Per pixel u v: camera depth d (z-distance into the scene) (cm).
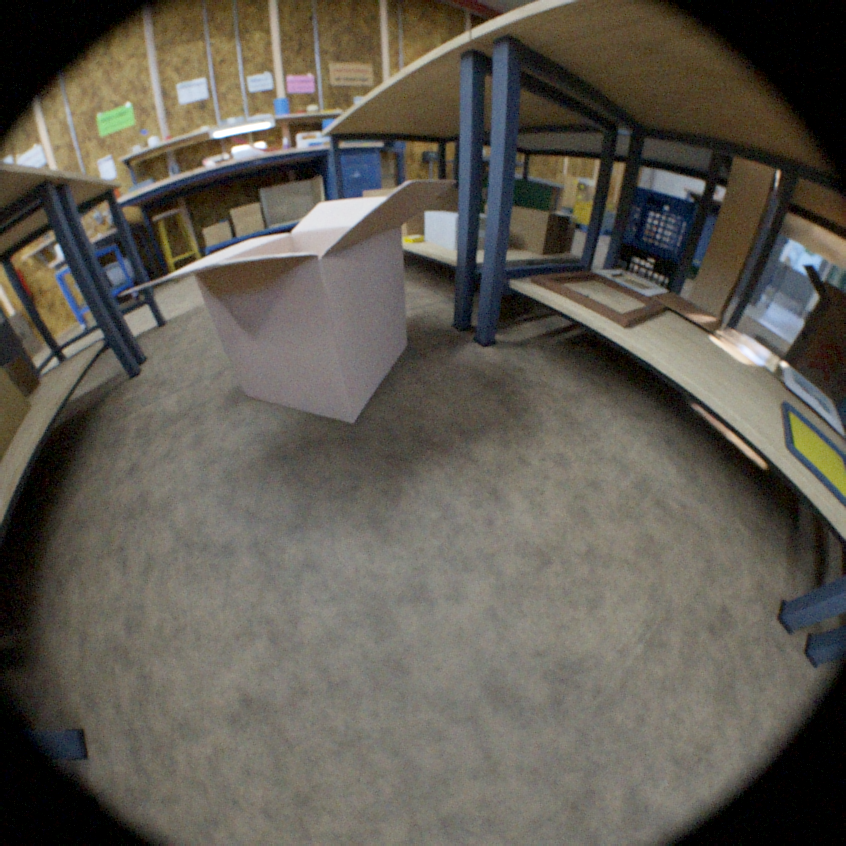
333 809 12.8
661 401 56.8
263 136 178.7
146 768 10.7
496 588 32.1
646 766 11.9
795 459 19.6
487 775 15.7
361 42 138.2
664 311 53.7
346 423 54.2
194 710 18.6
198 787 11.3
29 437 27.6
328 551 36.4
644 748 13.7
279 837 9.1
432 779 15.9
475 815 12.2
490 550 36.0
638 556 32.2
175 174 151.3
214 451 49.6
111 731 12.3
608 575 31.2
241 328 45.3
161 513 38.9
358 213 56.1
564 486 42.4
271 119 155.8
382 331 56.5
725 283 52.4
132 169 126.9
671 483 40.3
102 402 65.3
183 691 20.0
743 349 41.4
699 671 18.1
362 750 18.4
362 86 178.8
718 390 31.0
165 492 42.2
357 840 10.1
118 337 64.7
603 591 29.7
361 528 39.0
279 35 104.7
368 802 13.8
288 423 54.6
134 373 73.8
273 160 158.4
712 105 17.5
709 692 15.4
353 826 11.4
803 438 21.2
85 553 30.6
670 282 84.9
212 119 141.2
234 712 19.7
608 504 39.2
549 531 37.2
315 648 27.0
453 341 75.4
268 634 27.6
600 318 46.7
